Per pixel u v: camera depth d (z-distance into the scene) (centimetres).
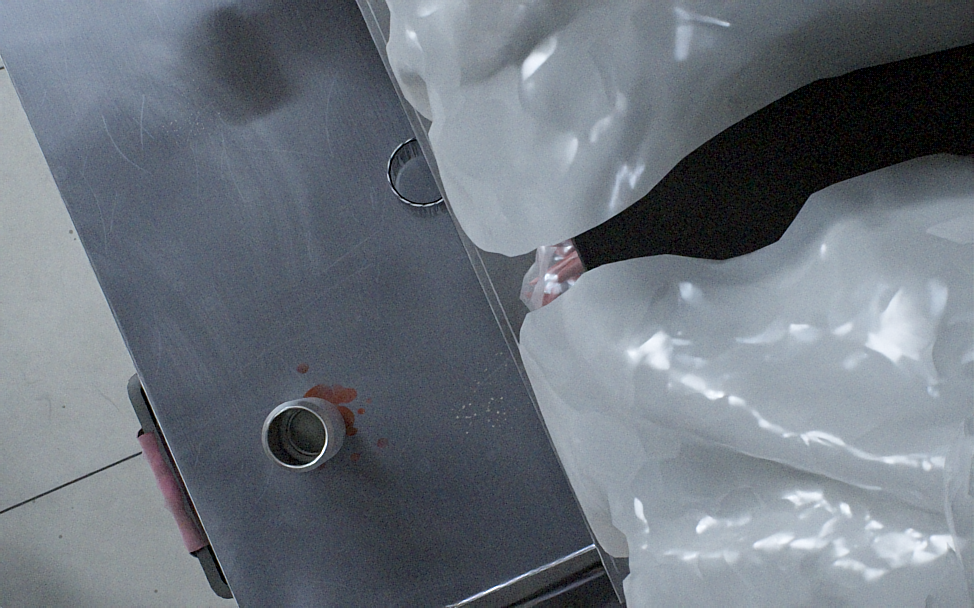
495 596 206.2
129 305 182.1
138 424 266.3
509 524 182.0
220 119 182.9
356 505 181.8
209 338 182.1
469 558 181.8
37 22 183.0
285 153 182.9
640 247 77.9
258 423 181.9
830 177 78.1
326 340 182.3
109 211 182.4
